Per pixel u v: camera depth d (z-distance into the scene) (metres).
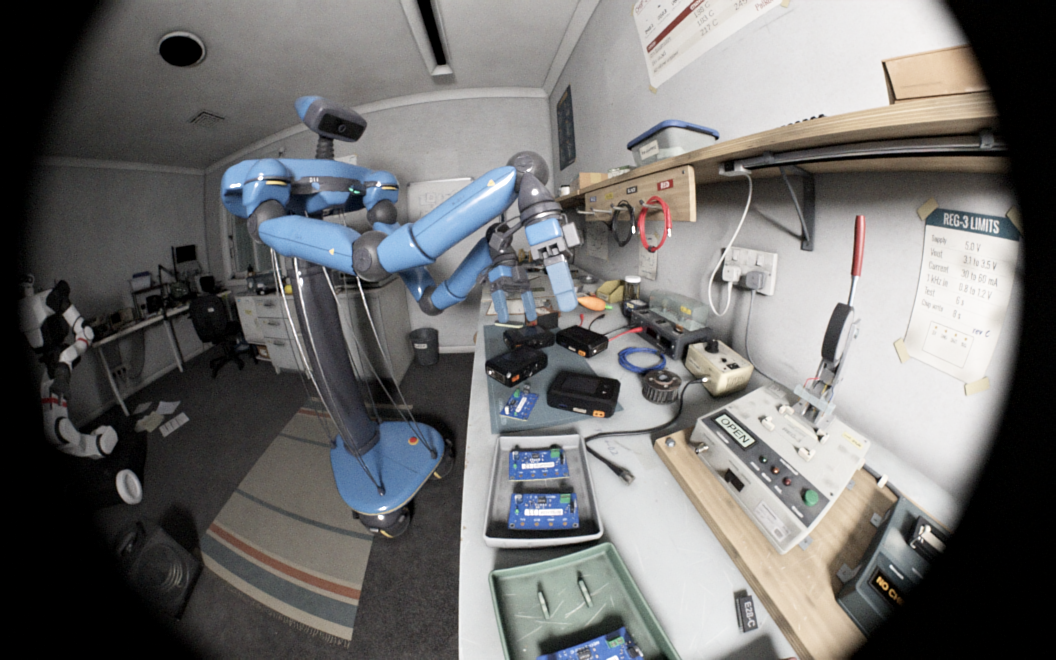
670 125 0.424
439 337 2.367
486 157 2.119
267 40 0.594
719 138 0.467
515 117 2.073
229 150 1.526
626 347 0.575
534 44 1.318
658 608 0.068
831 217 0.218
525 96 2.033
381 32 0.967
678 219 0.432
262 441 0.881
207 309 1.227
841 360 0.125
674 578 0.093
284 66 0.888
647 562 0.119
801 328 0.293
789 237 0.322
